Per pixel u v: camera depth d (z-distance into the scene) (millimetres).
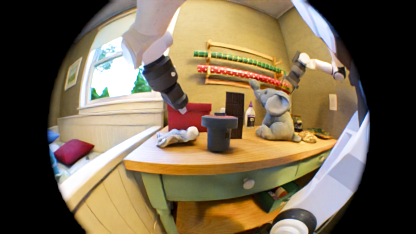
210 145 275
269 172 285
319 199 103
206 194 266
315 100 565
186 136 305
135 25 87
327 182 99
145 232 233
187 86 712
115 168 197
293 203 170
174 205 828
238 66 732
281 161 241
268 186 304
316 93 541
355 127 76
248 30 675
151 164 195
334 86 339
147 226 270
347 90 221
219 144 265
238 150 289
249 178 276
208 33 649
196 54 593
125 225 149
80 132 529
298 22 401
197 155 250
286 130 351
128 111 591
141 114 622
